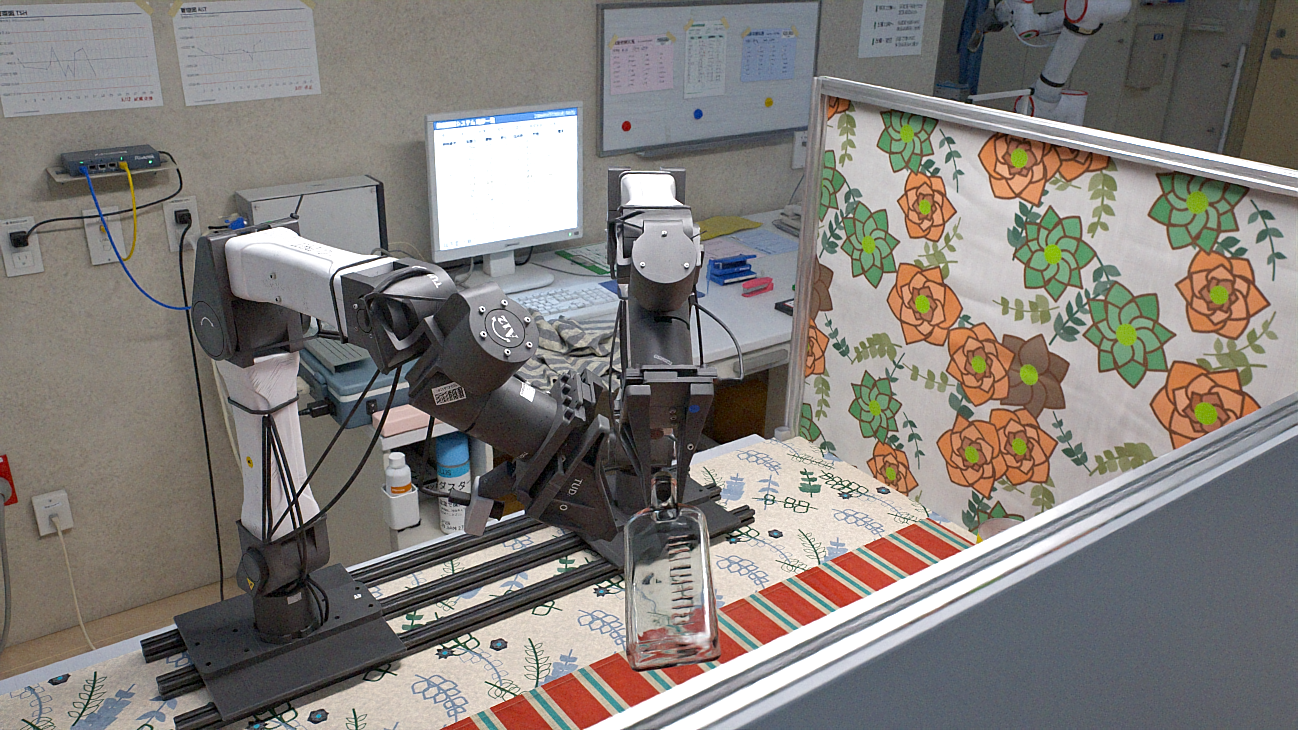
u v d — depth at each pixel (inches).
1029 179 49.75
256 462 41.64
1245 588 20.57
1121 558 16.72
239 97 91.97
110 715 42.98
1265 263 41.80
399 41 98.73
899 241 57.10
